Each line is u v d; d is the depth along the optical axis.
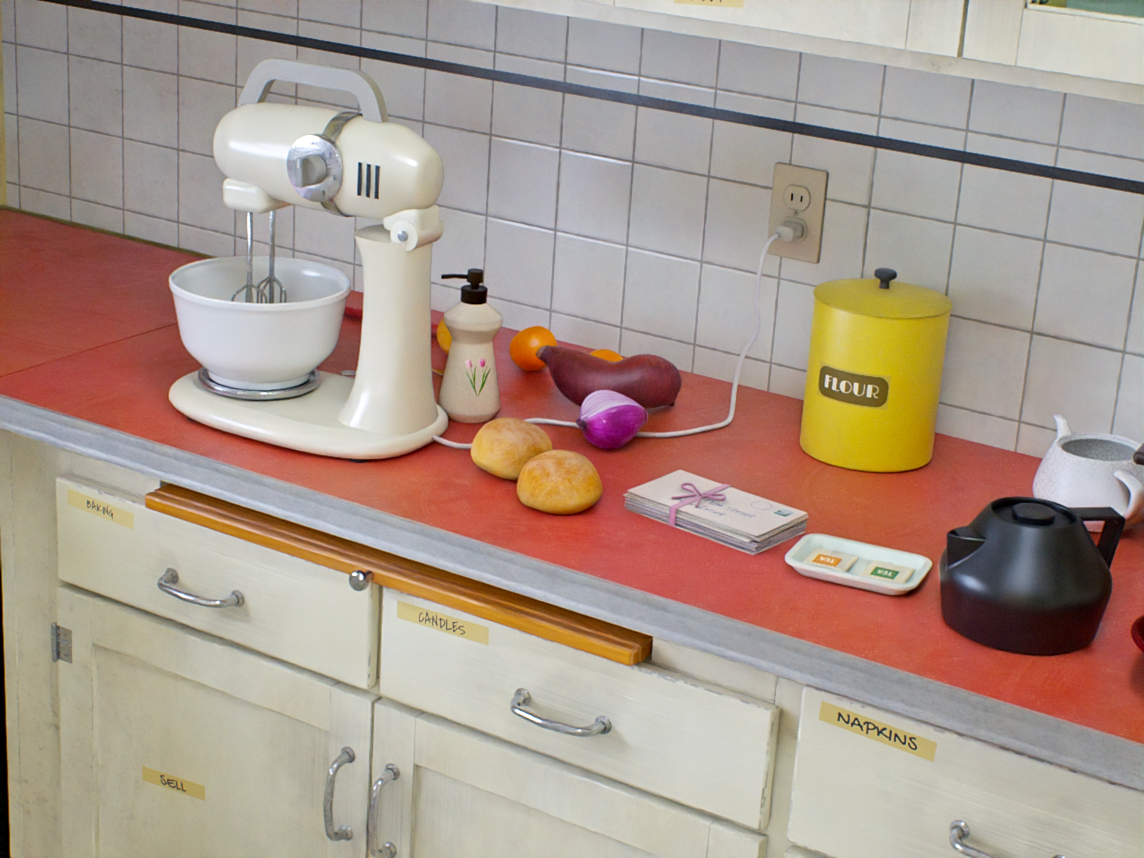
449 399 2.418
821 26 2.108
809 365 2.381
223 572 2.322
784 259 2.550
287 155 2.254
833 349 2.330
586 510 2.191
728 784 2.026
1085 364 2.377
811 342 2.373
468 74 2.728
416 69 2.773
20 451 2.484
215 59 2.954
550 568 2.044
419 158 2.213
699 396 2.572
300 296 2.471
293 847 2.384
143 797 2.501
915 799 1.917
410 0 2.750
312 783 2.342
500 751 2.171
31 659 2.568
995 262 2.405
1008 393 2.437
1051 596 1.891
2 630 3.501
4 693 3.528
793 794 1.988
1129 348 2.345
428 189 2.228
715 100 2.546
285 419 2.310
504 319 2.797
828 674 1.904
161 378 2.511
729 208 2.573
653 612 1.991
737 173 2.555
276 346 2.314
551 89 2.666
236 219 3.008
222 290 2.459
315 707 2.299
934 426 2.382
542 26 2.652
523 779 2.164
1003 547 1.912
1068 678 1.878
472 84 2.731
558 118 2.673
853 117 2.454
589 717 2.097
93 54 3.077
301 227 2.946
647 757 2.070
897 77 2.413
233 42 2.929
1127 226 2.312
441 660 2.183
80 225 3.190
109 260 2.991
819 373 2.355
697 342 2.645
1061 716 1.805
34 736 2.601
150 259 3.010
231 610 2.331
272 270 2.392
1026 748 1.815
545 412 2.480
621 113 2.621
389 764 2.256
